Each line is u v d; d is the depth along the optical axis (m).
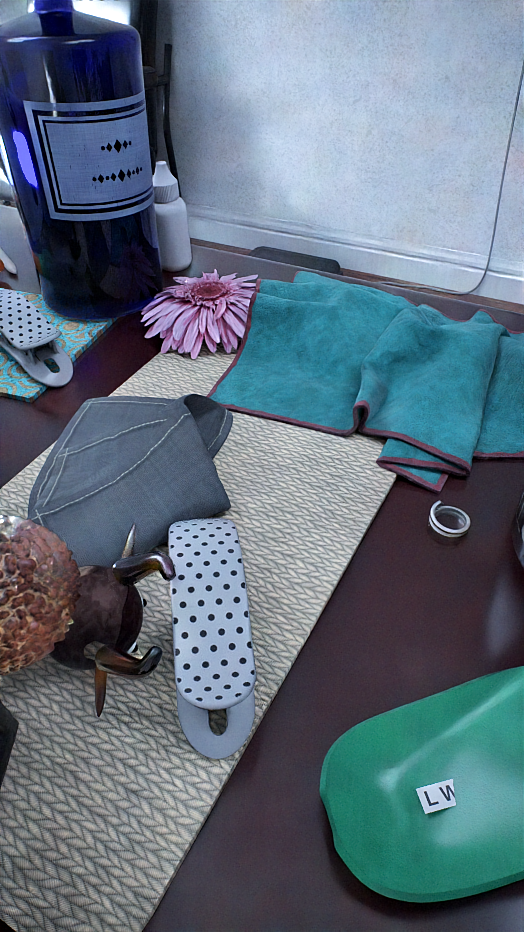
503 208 1.869
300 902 0.217
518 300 2.006
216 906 0.217
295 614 0.298
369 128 1.910
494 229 1.899
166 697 0.270
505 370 0.400
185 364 0.455
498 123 1.735
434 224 1.999
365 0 1.703
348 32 1.772
